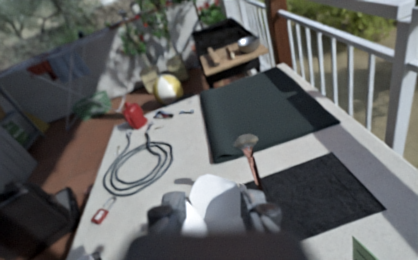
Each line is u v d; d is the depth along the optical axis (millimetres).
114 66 3481
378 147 579
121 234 631
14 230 1438
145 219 644
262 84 996
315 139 667
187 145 845
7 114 3047
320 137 666
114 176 844
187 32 3344
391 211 458
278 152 675
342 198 505
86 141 2875
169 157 825
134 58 3453
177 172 750
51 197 1518
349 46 865
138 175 804
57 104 3693
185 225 463
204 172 710
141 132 1031
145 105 3136
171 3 3117
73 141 2998
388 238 425
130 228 637
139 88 3682
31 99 3605
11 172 2458
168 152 850
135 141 988
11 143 2568
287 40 1522
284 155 658
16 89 3500
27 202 1409
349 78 936
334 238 454
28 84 3481
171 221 113
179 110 1074
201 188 525
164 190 707
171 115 1029
